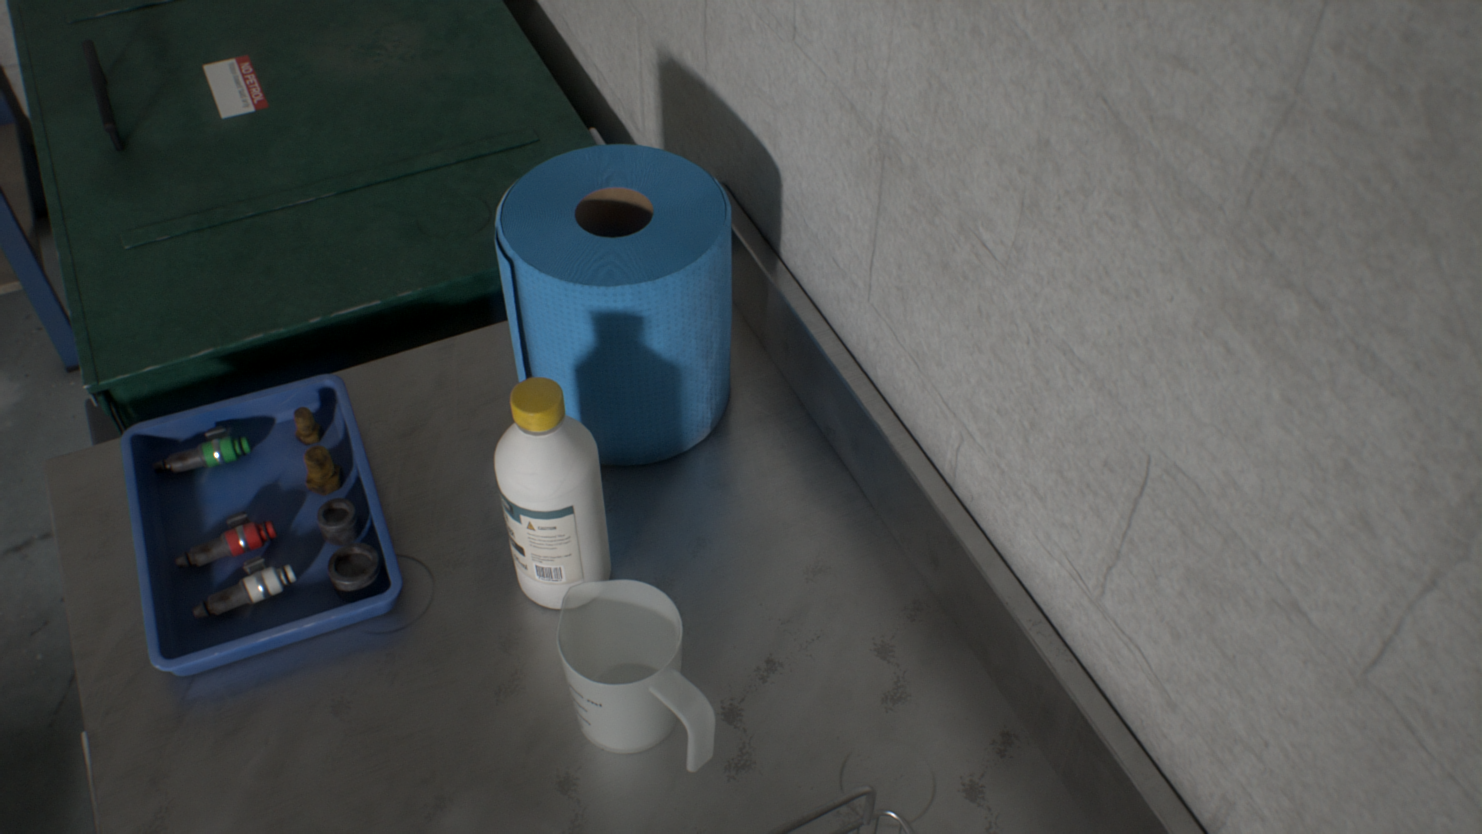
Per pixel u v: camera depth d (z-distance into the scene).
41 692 1.952
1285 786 0.705
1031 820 0.891
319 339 1.228
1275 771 0.709
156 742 0.917
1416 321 0.522
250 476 1.073
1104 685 0.853
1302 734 0.677
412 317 1.259
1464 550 0.537
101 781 0.897
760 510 1.064
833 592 1.012
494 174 1.350
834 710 0.944
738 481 1.084
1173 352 0.673
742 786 0.903
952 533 0.942
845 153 0.952
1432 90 0.481
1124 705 0.838
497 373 1.161
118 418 1.205
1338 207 0.540
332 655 0.967
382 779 0.902
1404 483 0.556
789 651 0.976
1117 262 0.692
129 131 1.387
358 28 1.527
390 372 1.159
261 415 1.108
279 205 1.307
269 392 1.100
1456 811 0.591
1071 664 0.869
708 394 1.076
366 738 0.922
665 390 1.031
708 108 1.183
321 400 1.122
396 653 0.969
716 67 1.132
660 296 0.957
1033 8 0.688
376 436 1.109
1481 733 0.562
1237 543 0.675
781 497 1.073
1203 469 0.681
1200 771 0.779
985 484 0.917
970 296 0.850
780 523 1.055
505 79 1.464
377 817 0.884
